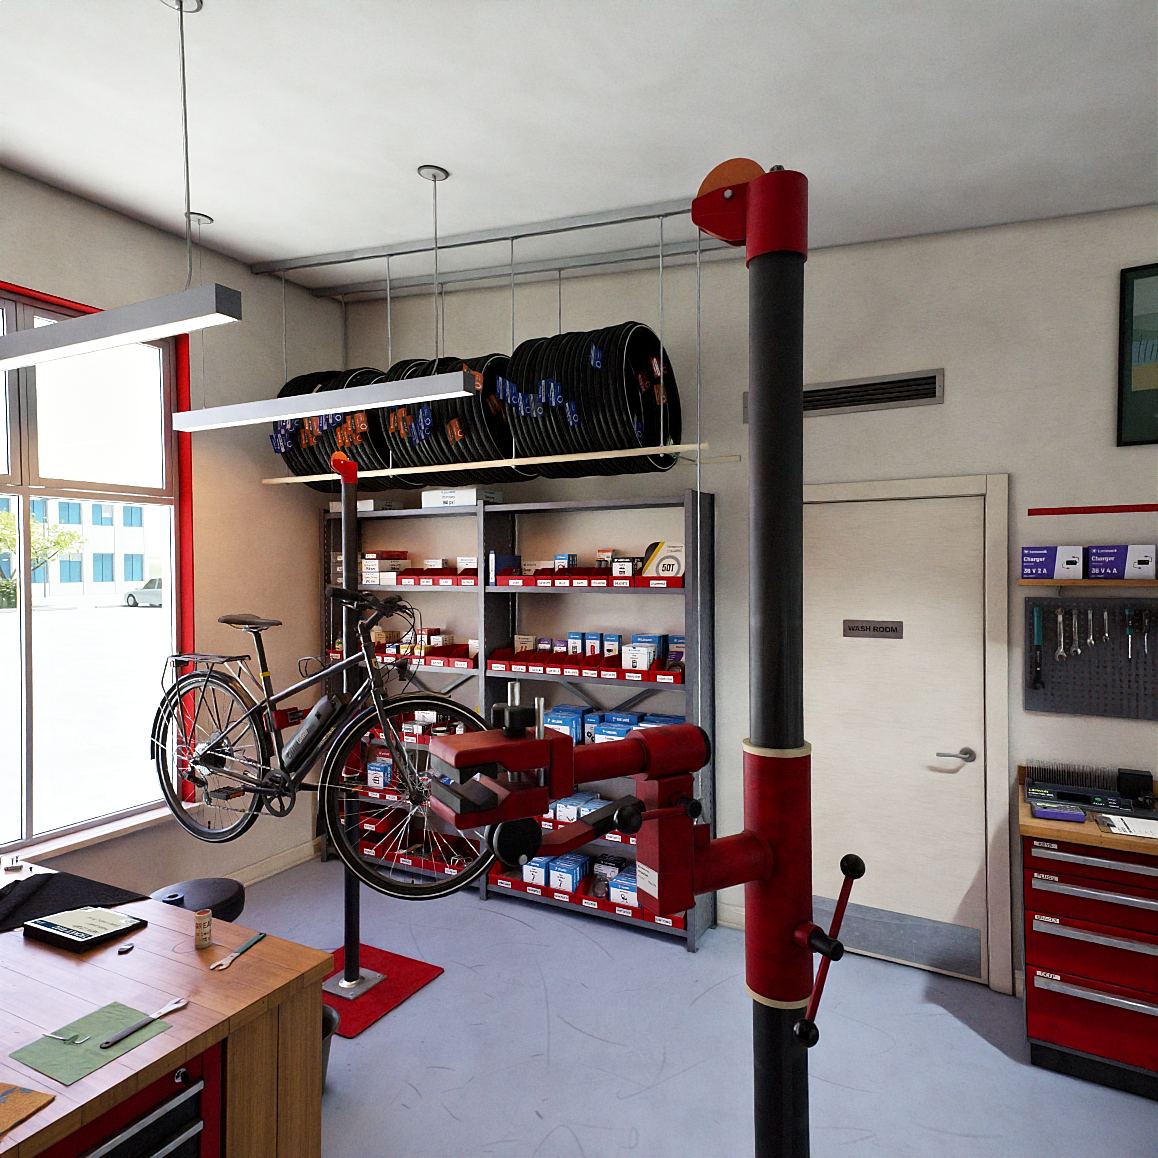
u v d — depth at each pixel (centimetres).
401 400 332.4
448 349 487.4
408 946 386.1
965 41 224.6
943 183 307.4
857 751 374.0
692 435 411.0
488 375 426.5
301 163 326.1
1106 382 325.4
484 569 437.7
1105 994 280.9
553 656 424.3
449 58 246.4
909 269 359.9
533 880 423.0
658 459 385.4
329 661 493.4
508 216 363.7
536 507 417.7
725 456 374.1
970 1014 329.3
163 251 418.9
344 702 292.9
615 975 357.5
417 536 501.9
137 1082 157.7
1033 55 229.6
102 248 391.9
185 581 434.6
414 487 439.8
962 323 349.9
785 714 93.6
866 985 350.0
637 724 406.5
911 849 363.5
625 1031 315.8
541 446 369.7
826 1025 320.2
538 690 459.6
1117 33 219.5
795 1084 94.4
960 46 226.8
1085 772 330.6
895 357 363.1
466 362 401.0
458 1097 278.8
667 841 85.7
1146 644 316.4
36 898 238.2
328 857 500.1
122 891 241.5
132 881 405.0
